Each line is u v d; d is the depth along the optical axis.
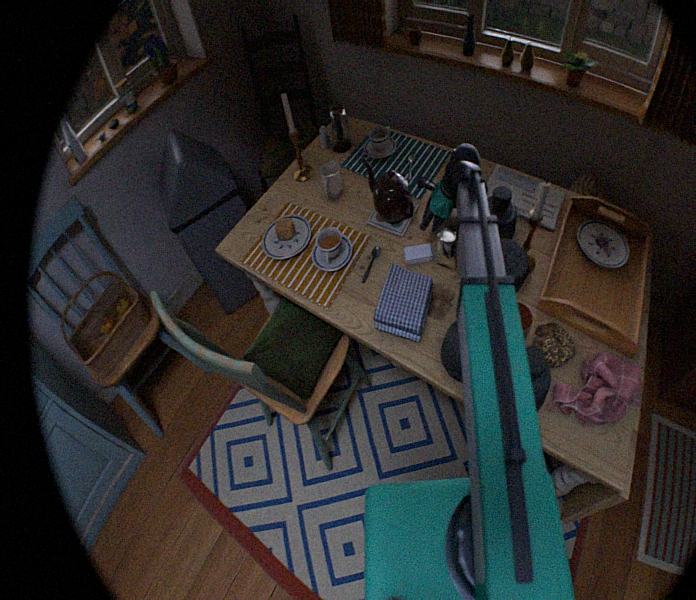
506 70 1.424
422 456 1.509
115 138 1.364
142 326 1.415
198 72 1.632
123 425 1.659
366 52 1.735
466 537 0.468
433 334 0.947
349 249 1.108
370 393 1.676
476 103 1.604
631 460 0.764
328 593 1.261
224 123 1.915
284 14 1.825
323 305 1.020
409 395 1.657
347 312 1.005
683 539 1.203
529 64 1.381
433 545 0.510
